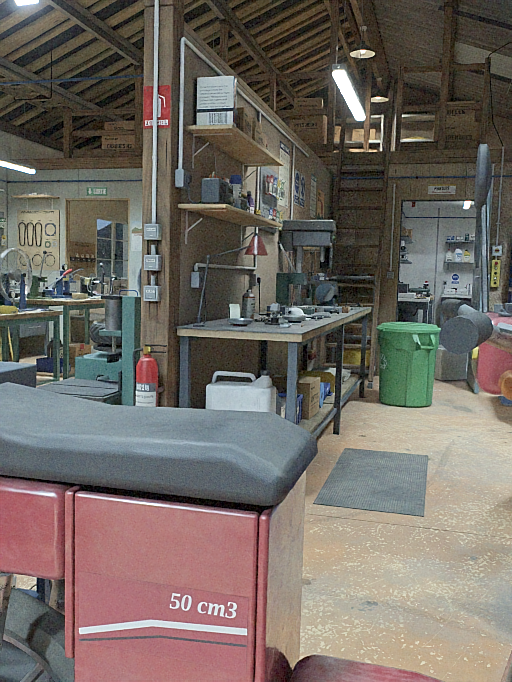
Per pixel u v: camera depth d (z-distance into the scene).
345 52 10.938
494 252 7.554
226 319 4.130
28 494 0.945
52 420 1.002
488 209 6.777
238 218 3.949
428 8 8.471
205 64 3.680
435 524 3.211
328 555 2.818
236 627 0.870
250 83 10.964
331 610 2.353
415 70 7.733
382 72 11.435
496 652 2.115
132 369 3.689
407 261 10.630
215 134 3.523
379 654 2.085
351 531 3.092
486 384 0.805
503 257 7.600
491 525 3.218
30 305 6.430
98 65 8.541
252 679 0.873
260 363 5.109
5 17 6.892
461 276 12.593
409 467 4.157
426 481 3.894
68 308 6.088
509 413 5.990
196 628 0.885
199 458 0.866
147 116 3.295
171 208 3.328
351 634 2.198
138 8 7.567
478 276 6.928
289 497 0.964
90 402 1.138
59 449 0.919
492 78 9.475
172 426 0.967
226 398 3.529
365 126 10.357
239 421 0.999
